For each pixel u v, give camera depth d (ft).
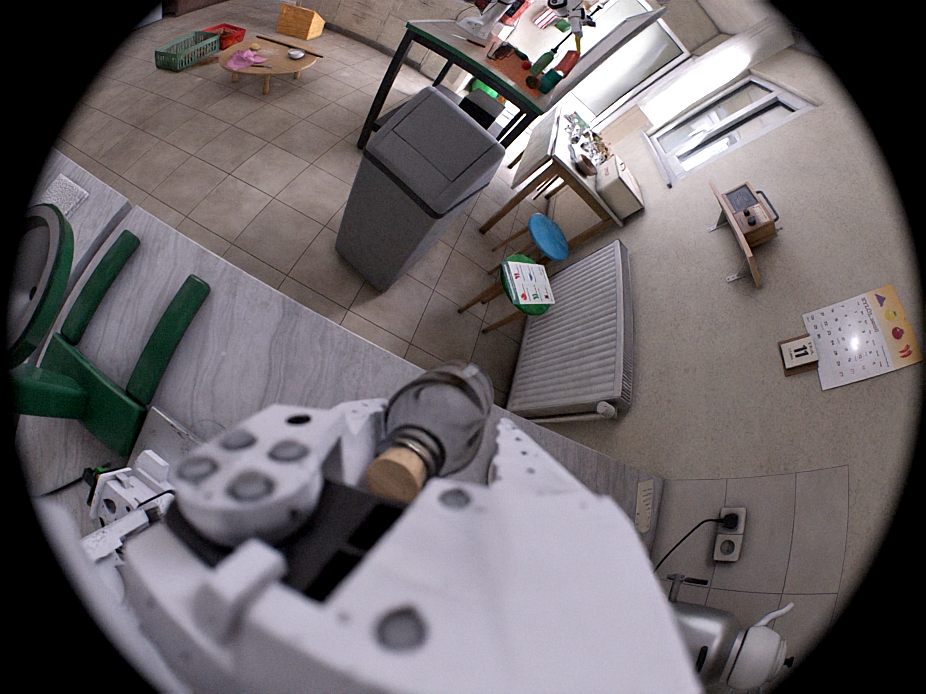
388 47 5.728
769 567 0.922
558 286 4.742
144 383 0.535
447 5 4.278
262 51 2.997
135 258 0.589
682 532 1.751
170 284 0.680
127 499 0.311
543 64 3.679
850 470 0.677
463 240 5.512
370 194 2.814
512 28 5.346
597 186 4.167
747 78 2.297
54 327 0.317
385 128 2.220
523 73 3.652
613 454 2.861
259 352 0.848
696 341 2.529
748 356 1.913
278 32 3.997
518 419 1.386
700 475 1.895
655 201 3.922
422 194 2.509
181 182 2.675
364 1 4.139
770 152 1.911
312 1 3.855
